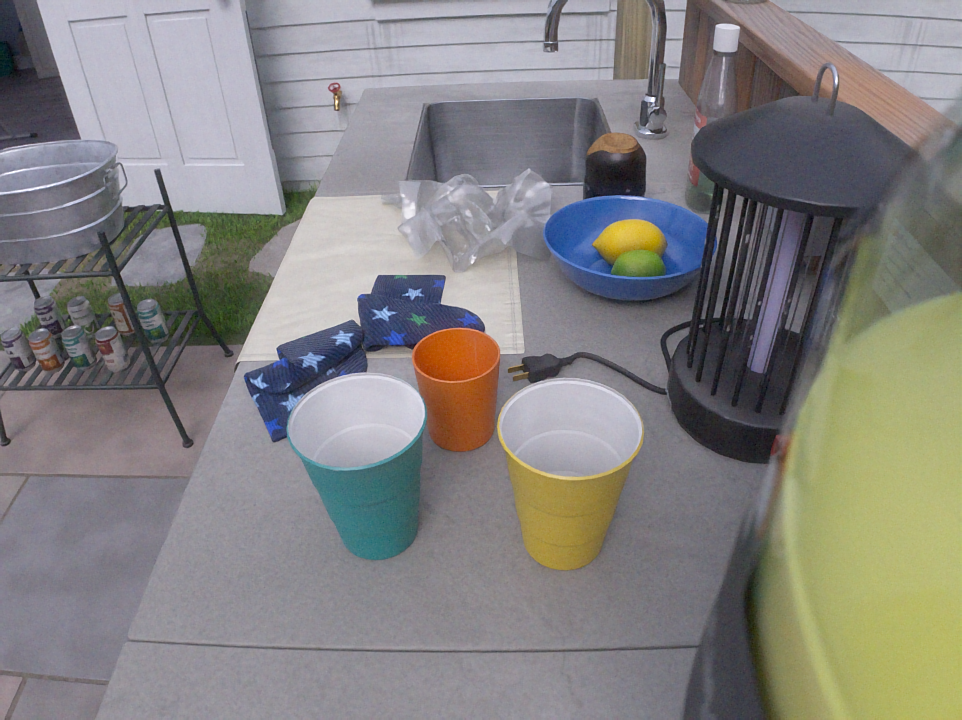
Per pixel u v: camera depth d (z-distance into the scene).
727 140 0.467
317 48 2.798
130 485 1.813
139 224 1.789
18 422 2.030
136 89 2.759
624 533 0.524
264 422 0.636
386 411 0.513
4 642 1.440
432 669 0.445
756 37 0.806
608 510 0.460
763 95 0.925
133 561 1.618
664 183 1.004
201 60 2.631
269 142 2.816
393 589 0.495
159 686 0.438
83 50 2.688
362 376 0.501
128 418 2.027
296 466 0.594
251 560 0.519
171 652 0.458
